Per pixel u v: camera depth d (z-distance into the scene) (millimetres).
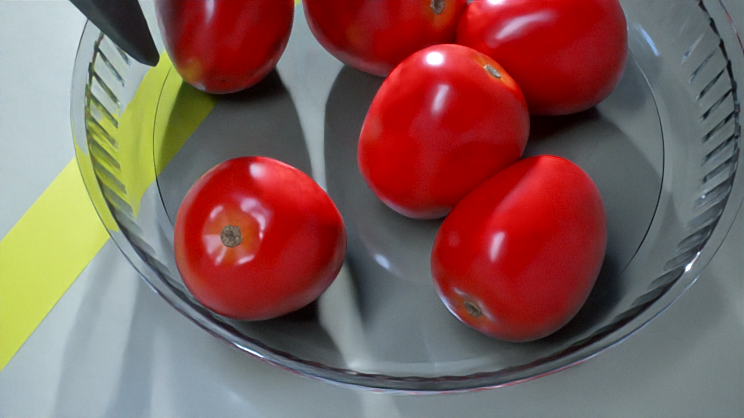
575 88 480
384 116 448
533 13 472
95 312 468
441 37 485
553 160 445
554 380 457
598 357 463
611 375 459
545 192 429
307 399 451
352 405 450
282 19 494
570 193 433
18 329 463
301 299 420
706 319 472
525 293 418
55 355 458
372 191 472
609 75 482
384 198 466
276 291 409
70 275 476
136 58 486
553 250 419
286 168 423
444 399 452
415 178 448
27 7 547
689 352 465
